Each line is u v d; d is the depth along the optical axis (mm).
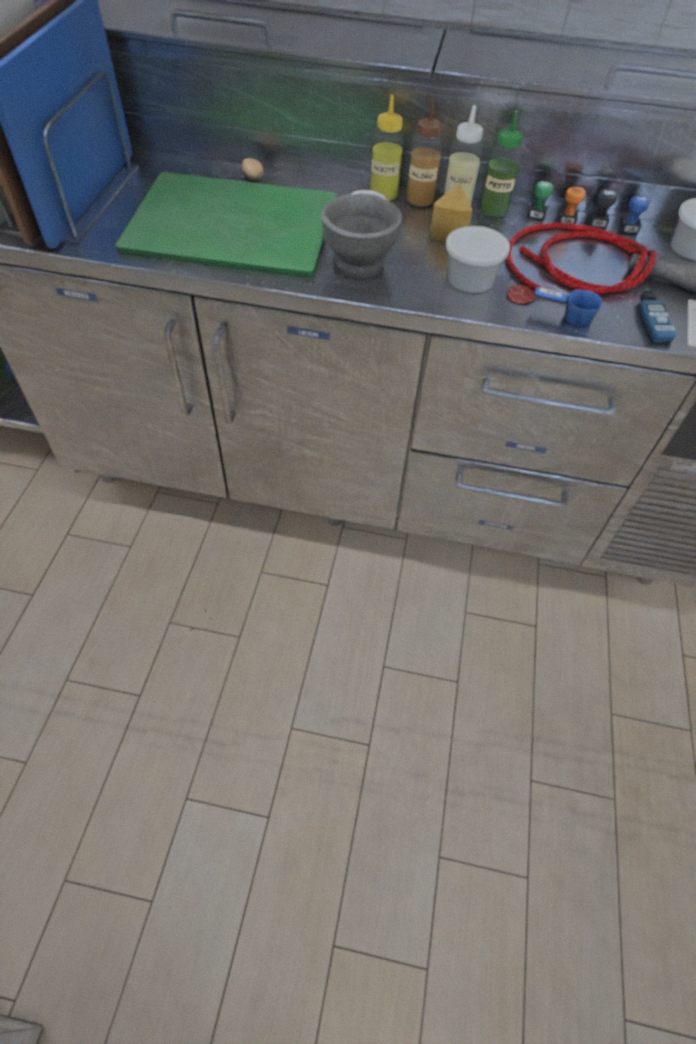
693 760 1630
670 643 1815
